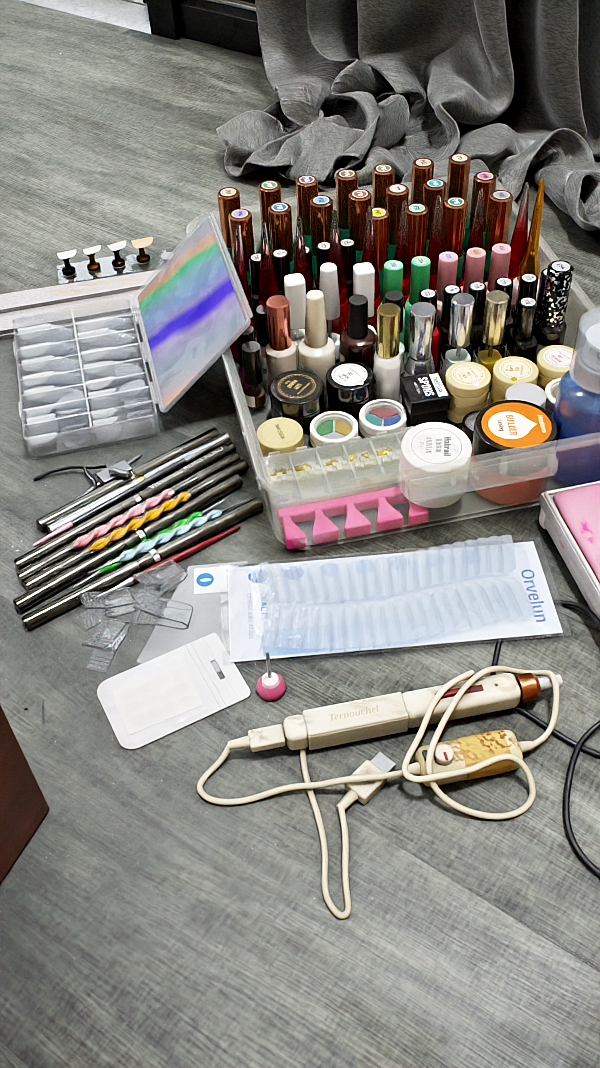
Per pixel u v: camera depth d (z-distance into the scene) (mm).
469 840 524
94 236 960
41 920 503
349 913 497
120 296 880
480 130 999
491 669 568
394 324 713
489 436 660
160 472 709
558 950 483
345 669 601
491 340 741
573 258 903
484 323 736
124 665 609
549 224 945
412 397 720
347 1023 464
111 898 509
